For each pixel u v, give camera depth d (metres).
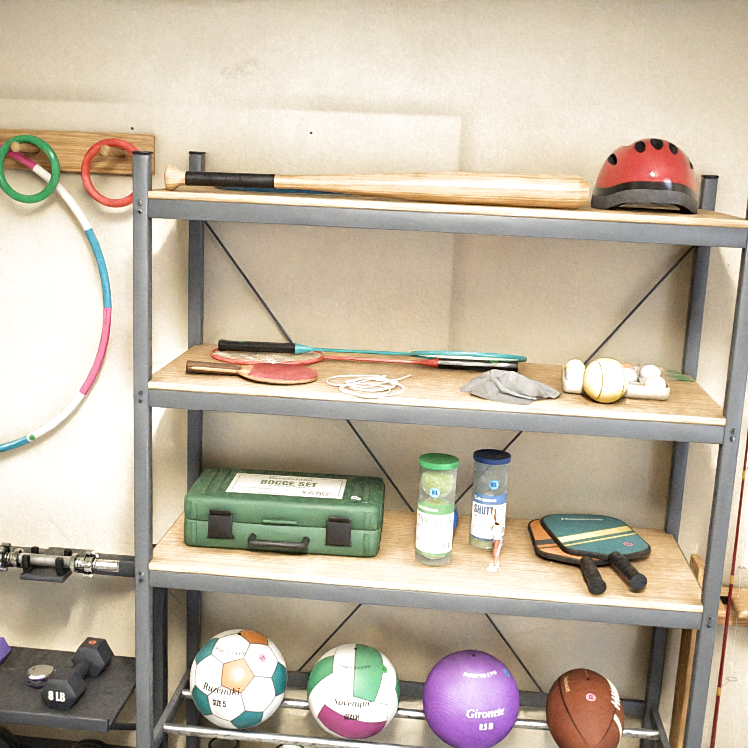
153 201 1.893
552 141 2.232
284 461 2.436
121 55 2.278
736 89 2.176
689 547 2.389
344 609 2.499
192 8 2.243
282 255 2.336
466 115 2.237
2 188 2.282
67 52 2.287
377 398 1.933
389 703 2.222
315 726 2.571
